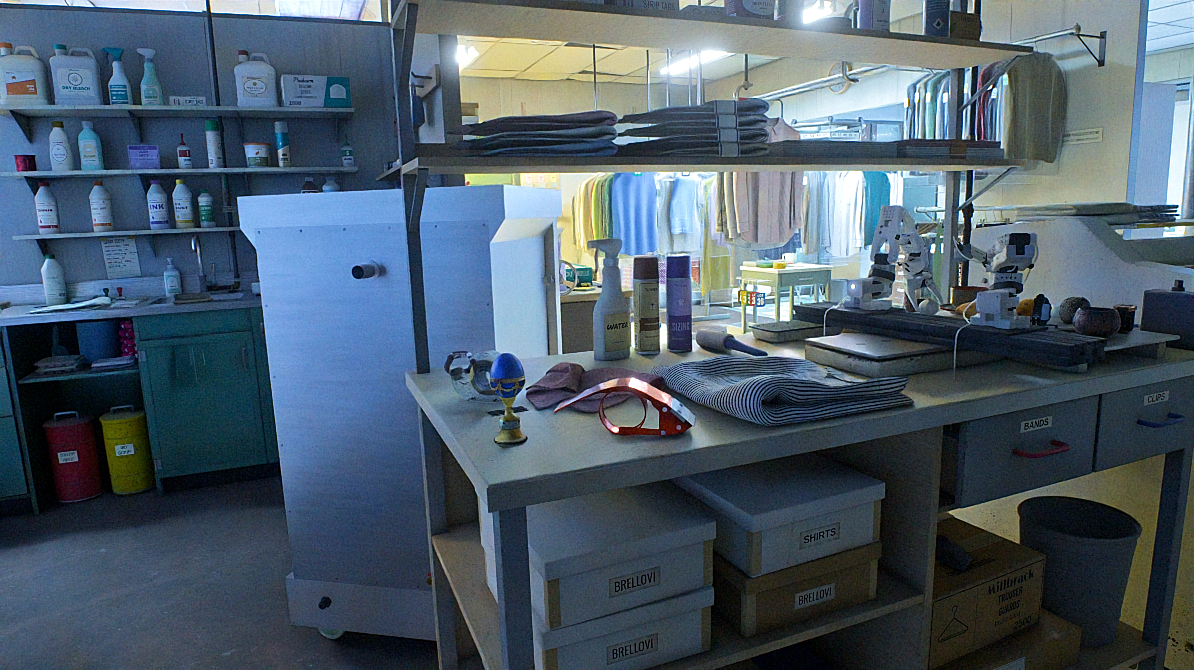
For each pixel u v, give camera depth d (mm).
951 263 2185
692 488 1334
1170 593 1678
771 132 4295
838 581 1276
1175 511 1635
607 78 8236
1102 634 1697
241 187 3719
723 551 1265
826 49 1802
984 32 5267
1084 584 1671
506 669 1026
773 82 7647
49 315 3005
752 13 1627
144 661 2038
